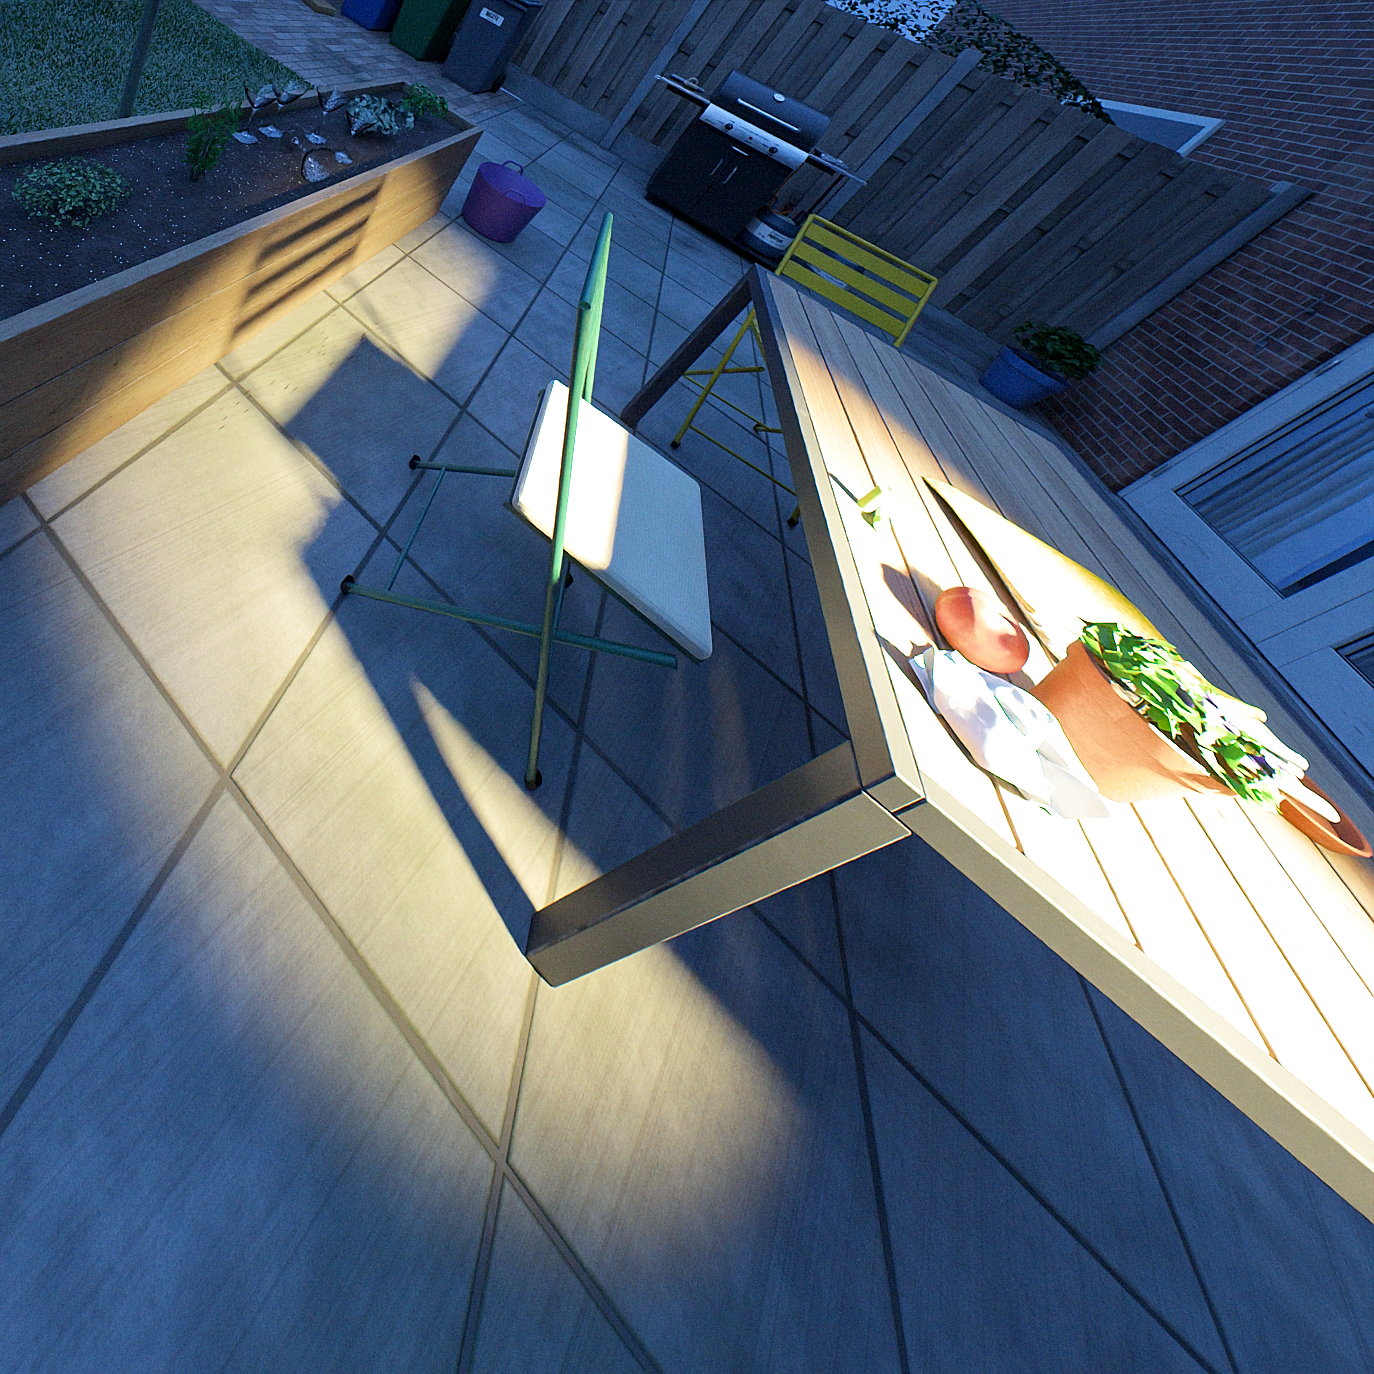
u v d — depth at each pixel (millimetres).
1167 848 607
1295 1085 469
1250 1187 957
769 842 631
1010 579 861
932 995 1002
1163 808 648
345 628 1117
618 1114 763
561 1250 667
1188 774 577
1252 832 670
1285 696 2205
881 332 3953
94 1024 669
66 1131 611
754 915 998
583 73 5163
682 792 1112
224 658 1003
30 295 943
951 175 4014
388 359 1793
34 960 687
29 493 1095
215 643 1015
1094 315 3768
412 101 2400
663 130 4935
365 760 963
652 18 4838
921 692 649
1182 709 584
